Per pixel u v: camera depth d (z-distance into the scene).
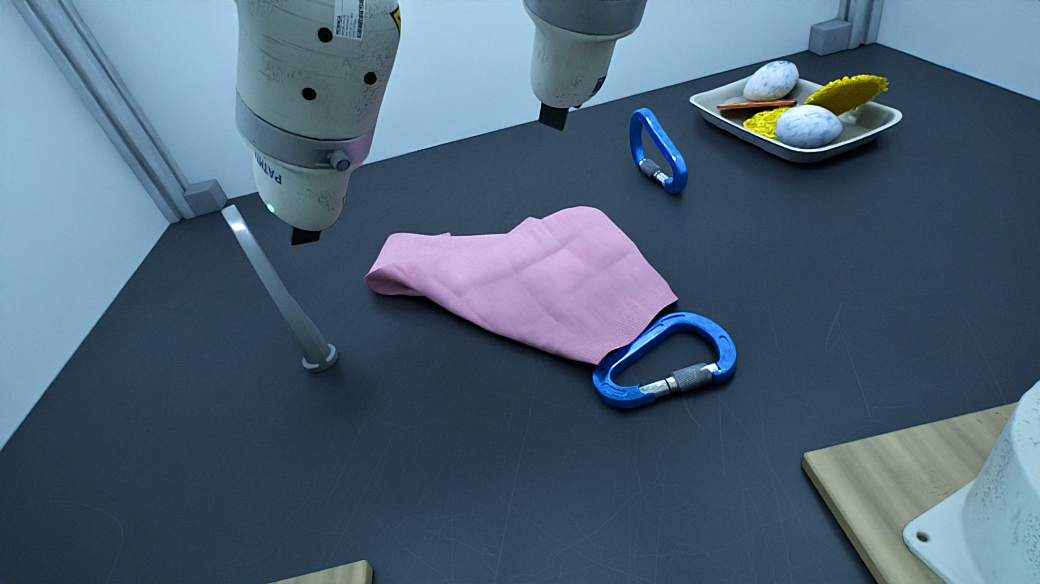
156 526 0.392
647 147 0.690
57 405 0.526
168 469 0.433
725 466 0.339
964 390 0.346
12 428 0.509
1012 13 0.592
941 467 0.299
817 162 0.583
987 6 0.617
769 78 0.680
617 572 0.304
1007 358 0.357
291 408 0.457
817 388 0.368
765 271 0.468
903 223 0.480
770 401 0.368
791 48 0.823
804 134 0.574
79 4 0.672
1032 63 0.584
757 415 0.362
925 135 0.580
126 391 0.521
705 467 0.341
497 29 0.752
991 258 0.427
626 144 0.709
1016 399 0.334
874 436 0.321
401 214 0.687
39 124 0.626
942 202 0.491
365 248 0.639
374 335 0.510
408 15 0.727
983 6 0.622
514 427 0.395
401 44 0.747
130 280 0.698
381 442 0.409
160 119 0.763
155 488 0.420
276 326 0.554
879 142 0.588
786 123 0.581
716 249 0.505
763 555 0.295
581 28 0.325
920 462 0.303
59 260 0.606
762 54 0.823
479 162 0.759
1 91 0.588
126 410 0.500
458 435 0.400
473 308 0.481
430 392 0.439
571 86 0.359
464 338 0.481
